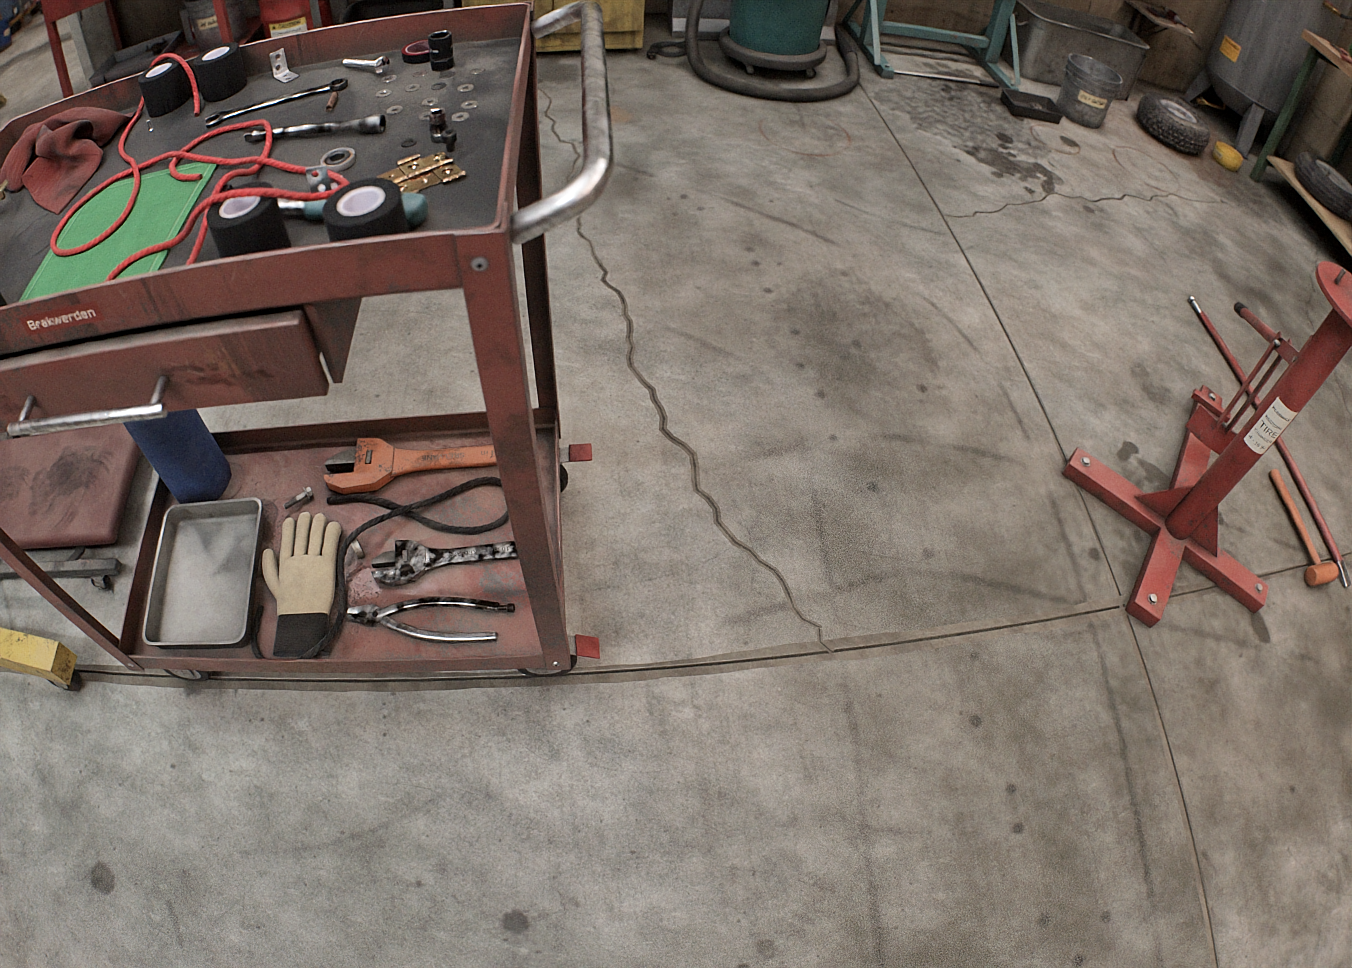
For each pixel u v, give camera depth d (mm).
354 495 1166
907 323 1701
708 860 1024
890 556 1344
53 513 1144
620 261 1752
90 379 475
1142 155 2445
